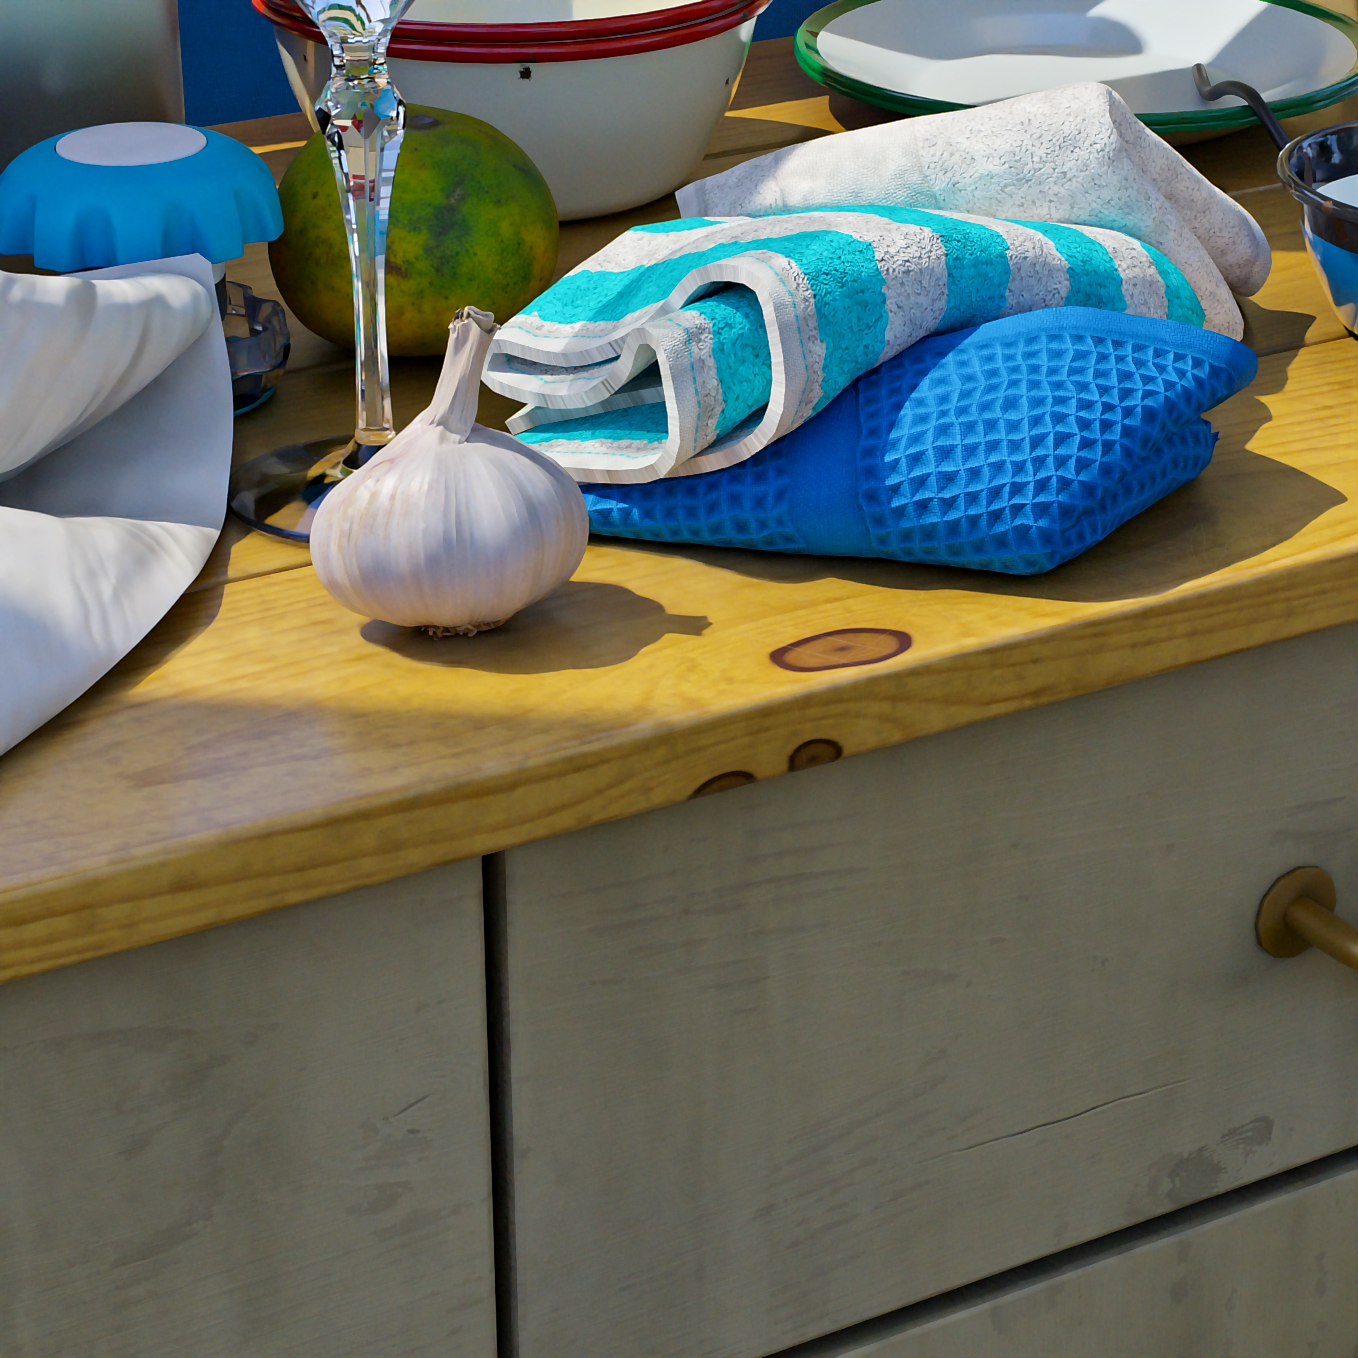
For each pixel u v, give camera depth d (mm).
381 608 783
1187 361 842
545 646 795
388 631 803
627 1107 811
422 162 939
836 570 834
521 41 1031
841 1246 863
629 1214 823
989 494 810
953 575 831
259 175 918
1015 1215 890
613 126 1056
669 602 817
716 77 1076
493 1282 810
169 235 898
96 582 785
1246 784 877
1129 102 1194
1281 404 936
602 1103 806
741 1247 845
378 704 767
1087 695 838
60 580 778
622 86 1048
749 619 808
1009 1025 865
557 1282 819
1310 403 937
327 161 946
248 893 718
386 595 780
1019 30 1266
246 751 745
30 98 981
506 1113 796
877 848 821
